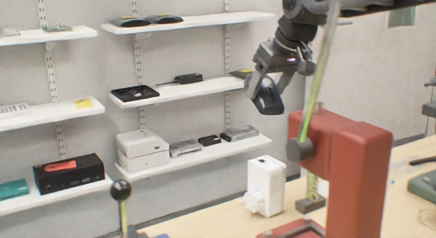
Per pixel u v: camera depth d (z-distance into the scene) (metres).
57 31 1.668
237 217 0.799
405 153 1.044
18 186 1.789
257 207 0.787
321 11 0.735
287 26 0.834
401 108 2.627
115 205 2.141
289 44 0.851
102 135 2.004
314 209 0.657
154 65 2.035
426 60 2.595
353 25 2.282
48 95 1.832
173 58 2.074
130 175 1.927
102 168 1.867
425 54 2.576
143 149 1.939
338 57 2.303
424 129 2.776
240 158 2.457
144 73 2.021
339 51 2.293
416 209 0.816
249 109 2.391
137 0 1.908
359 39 2.327
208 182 2.391
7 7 1.664
